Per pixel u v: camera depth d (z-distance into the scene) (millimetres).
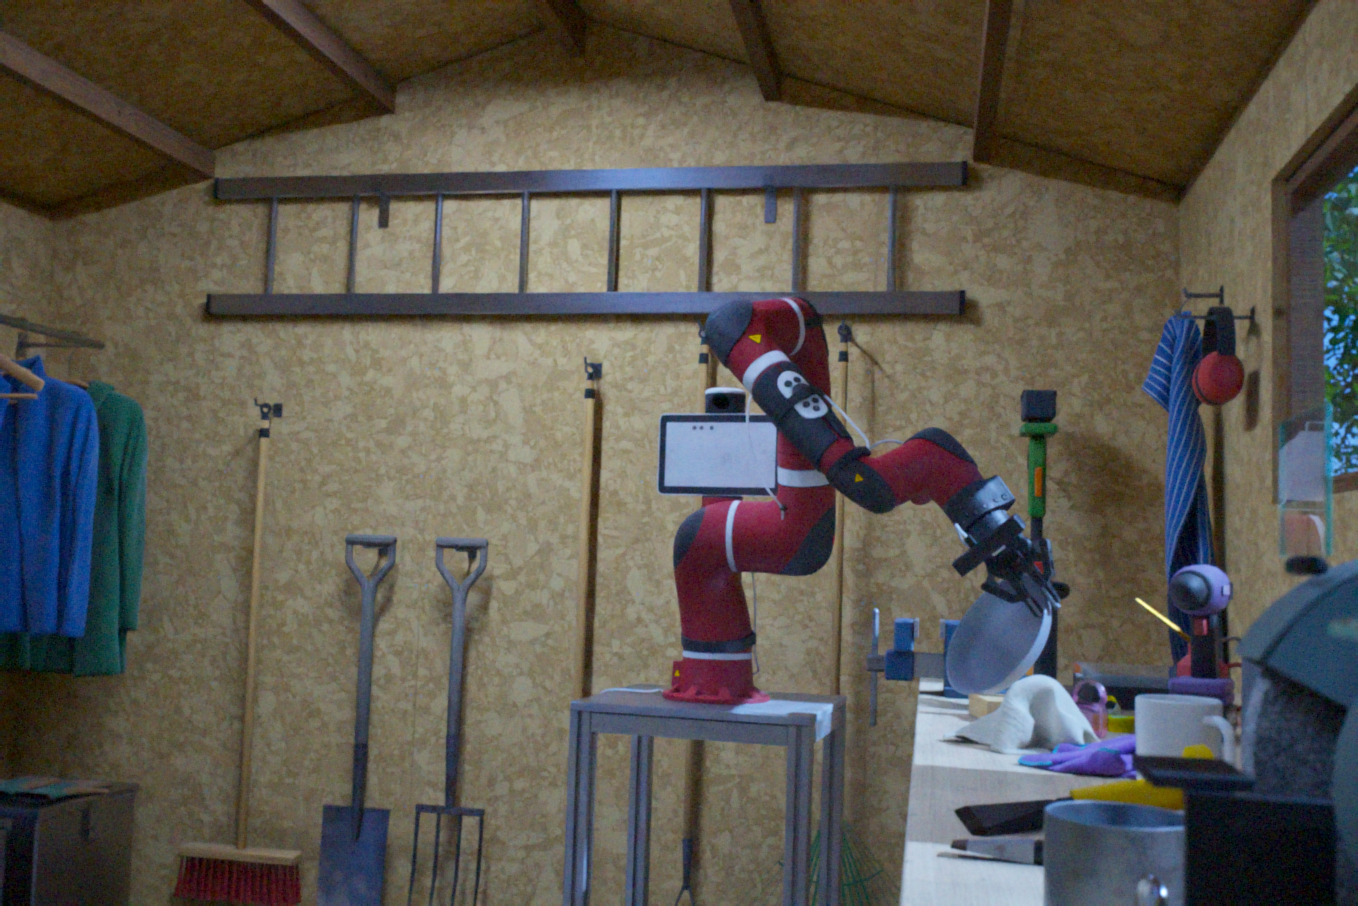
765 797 3423
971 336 3425
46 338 3928
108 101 3362
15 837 3275
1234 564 2673
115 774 3766
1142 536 3305
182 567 3781
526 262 3635
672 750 3478
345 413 3728
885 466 2088
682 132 3615
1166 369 2844
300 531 3724
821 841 2687
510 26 3651
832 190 3525
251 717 3621
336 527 3705
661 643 3507
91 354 3894
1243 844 508
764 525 2452
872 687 2310
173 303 3858
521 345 3649
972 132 3469
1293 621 525
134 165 3839
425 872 3573
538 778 3538
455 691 3492
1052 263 3403
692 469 2624
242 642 3728
